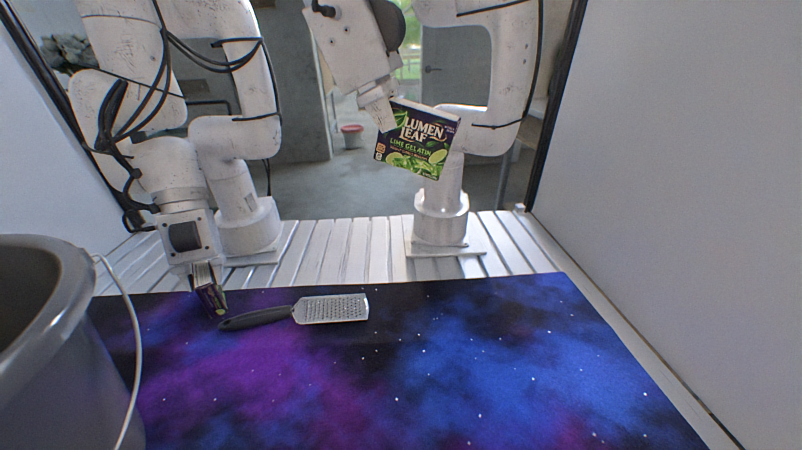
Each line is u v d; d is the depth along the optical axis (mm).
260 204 674
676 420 334
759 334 294
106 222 676
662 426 329
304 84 3165
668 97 376
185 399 378
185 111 439
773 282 281
